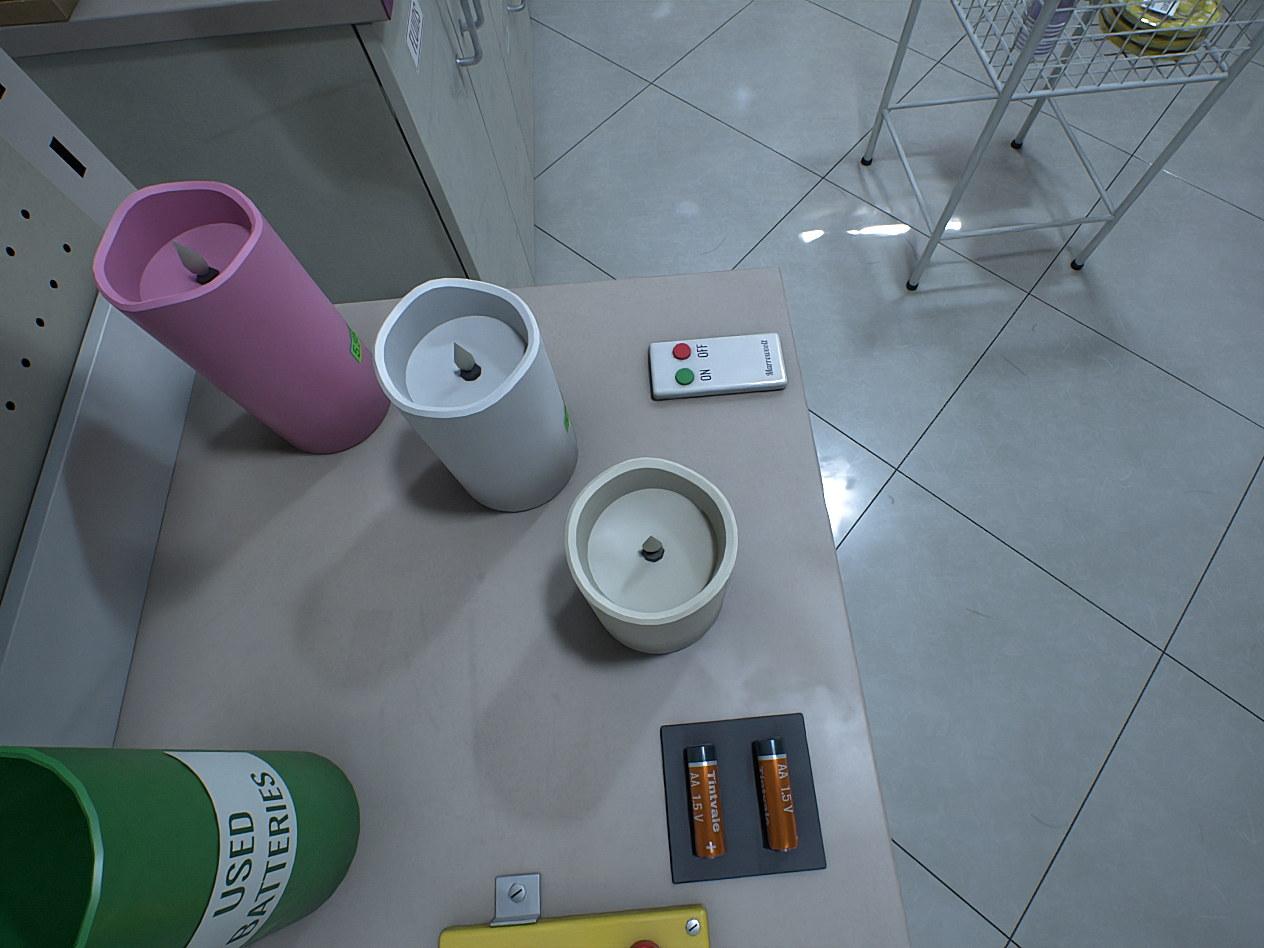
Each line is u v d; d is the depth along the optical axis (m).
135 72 0.637
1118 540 1.291
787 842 0.298
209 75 0.647
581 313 0.437
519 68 1.500
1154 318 1.497
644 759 0.329
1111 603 1.242
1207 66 1.833
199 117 0.688
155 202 0.292
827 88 1.821
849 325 1.505
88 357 0.346
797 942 0.297
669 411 0.407
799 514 0.378
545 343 0.428
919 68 1.847
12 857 0.222
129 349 0.370
